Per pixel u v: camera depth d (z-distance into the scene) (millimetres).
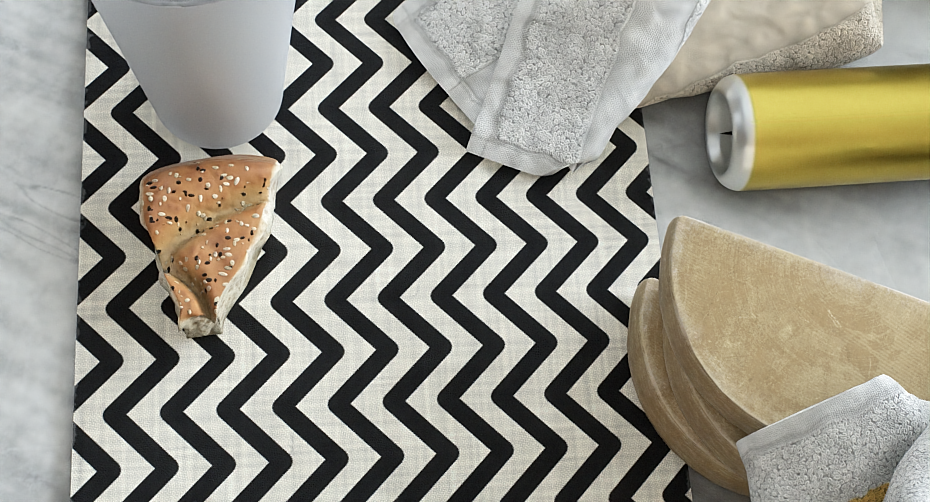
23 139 579
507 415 551
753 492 482
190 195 539
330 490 533
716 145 599
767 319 490
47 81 590
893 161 574
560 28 577
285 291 561
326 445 539
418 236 576
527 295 571
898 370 487
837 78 572
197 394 542
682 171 605
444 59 596
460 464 542
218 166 545
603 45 573
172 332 550
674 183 602
